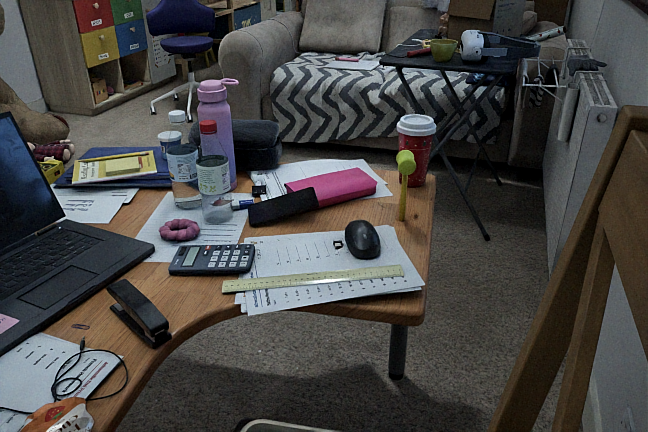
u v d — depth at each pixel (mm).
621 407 1194
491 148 2859
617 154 497
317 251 1008
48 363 763
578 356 484
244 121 1359
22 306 863
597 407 1377
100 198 1221
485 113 2756
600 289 488
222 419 1477
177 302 896
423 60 2034
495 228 2389
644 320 359
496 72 1890
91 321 855
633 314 379
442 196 2672
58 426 632
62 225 1102
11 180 1041
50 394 711
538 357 625
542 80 1908
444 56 1977
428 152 1240
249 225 1124
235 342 1749
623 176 471
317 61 3264
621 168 482
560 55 2512
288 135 3173
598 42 2253
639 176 433
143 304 812
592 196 530
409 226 1115
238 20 5603
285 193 1246
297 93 3020
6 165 1037
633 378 1143
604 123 1505
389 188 1276
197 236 1084
